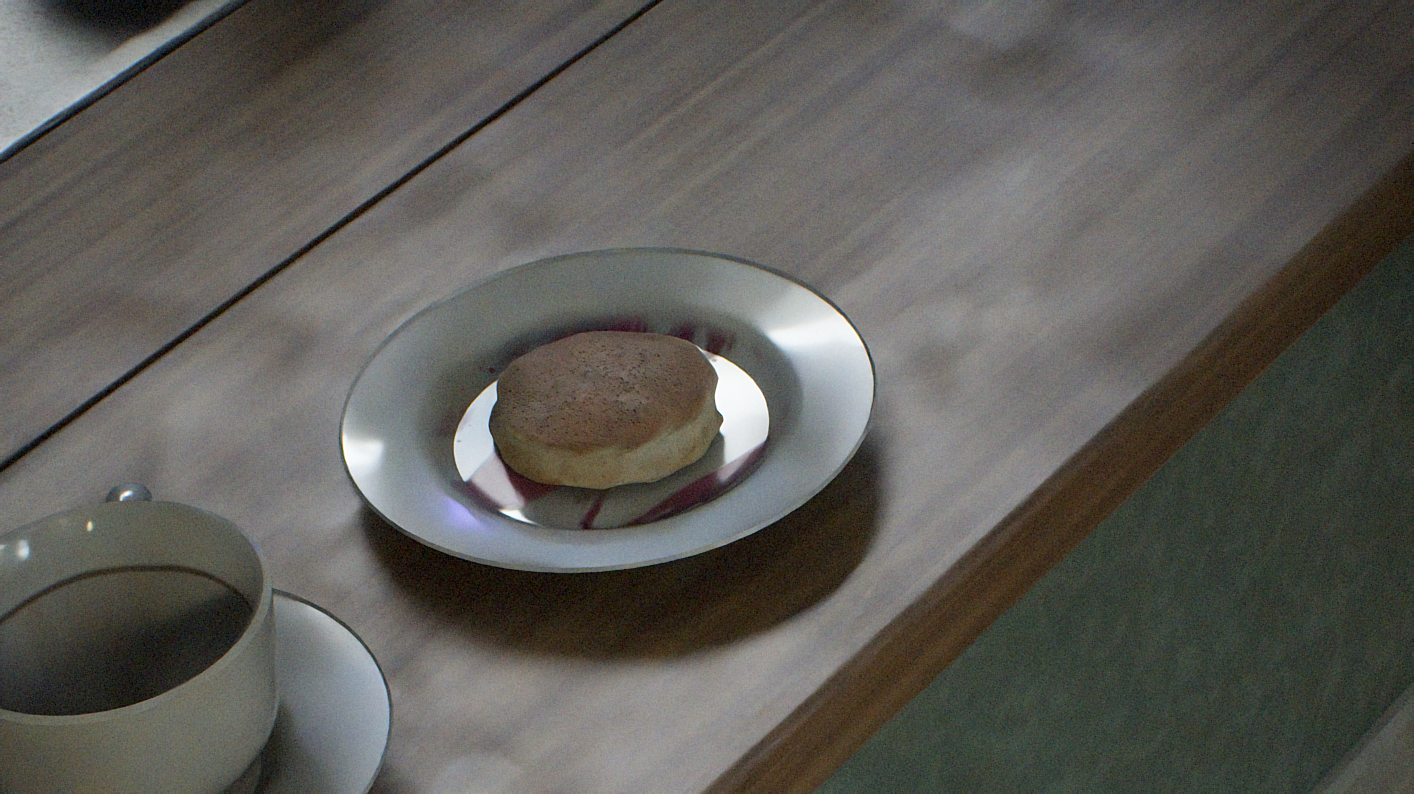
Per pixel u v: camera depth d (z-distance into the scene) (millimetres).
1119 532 1839
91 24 1401
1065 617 1827
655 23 1360
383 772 1061
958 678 1763
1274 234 1221
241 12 1396
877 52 1330
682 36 1351
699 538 1100
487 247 1258
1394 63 1294
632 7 1370
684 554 1092
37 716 982
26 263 1279
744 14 1359
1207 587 1943
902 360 1186
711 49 1342
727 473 1140
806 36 1343
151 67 1372
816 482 1114
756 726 1060
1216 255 1215
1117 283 1208
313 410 1196
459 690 1084
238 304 1247
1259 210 1232
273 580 1132
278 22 1388
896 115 1297
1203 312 1191
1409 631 2186
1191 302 1196
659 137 1300
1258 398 1908
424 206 1281
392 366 1181
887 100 1305
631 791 1045
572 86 1332
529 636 1100
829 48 1335
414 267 1253
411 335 1192
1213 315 1190
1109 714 1906
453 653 1097
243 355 1224
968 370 1179
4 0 1423
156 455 1186
